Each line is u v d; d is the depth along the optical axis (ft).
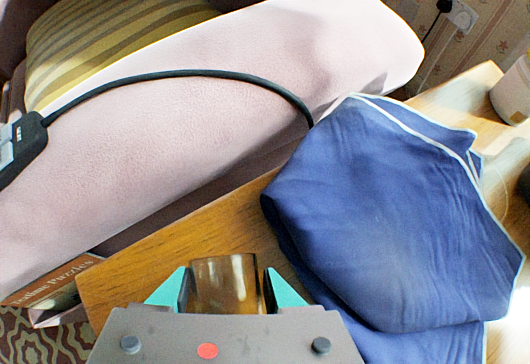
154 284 0.523
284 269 0.522
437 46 2.300
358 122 0.601
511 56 1.432
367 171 0.537
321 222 0.476
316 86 0.682
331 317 0.268
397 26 0.725
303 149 0.579
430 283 0.438
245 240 0.546
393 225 0.487
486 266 0.475
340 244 0.458
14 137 0.549
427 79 2.710
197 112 0.619
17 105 1.351
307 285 0.482
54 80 0.967
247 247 0.541
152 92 0.615
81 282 0.527
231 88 0.626
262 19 0.693
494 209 0.529
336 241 0.460
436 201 0.495
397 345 0.425
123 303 0.510
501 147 0.586
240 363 0.207
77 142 0.586
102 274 0.532
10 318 2.296
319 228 0.469
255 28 0.678
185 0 1.090
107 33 1.014
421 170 0.527
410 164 0.539
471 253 0.485
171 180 0.692
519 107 0.534
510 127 0.609
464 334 0.433
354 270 0.441
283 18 0.692
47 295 0.981
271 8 0.722
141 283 0.524
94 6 1.075
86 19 1.044
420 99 0.647
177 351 0.213
